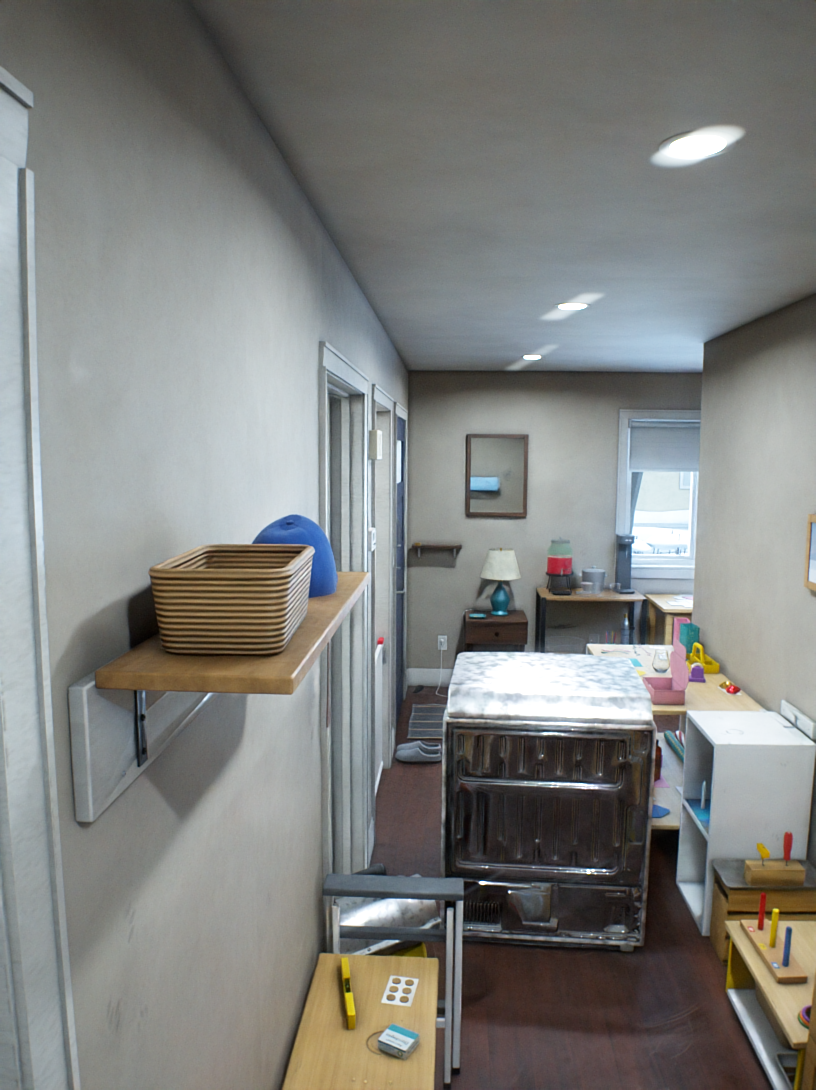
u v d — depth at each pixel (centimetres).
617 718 280.0
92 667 82.8
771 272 266.9
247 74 129.5
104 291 84.0
